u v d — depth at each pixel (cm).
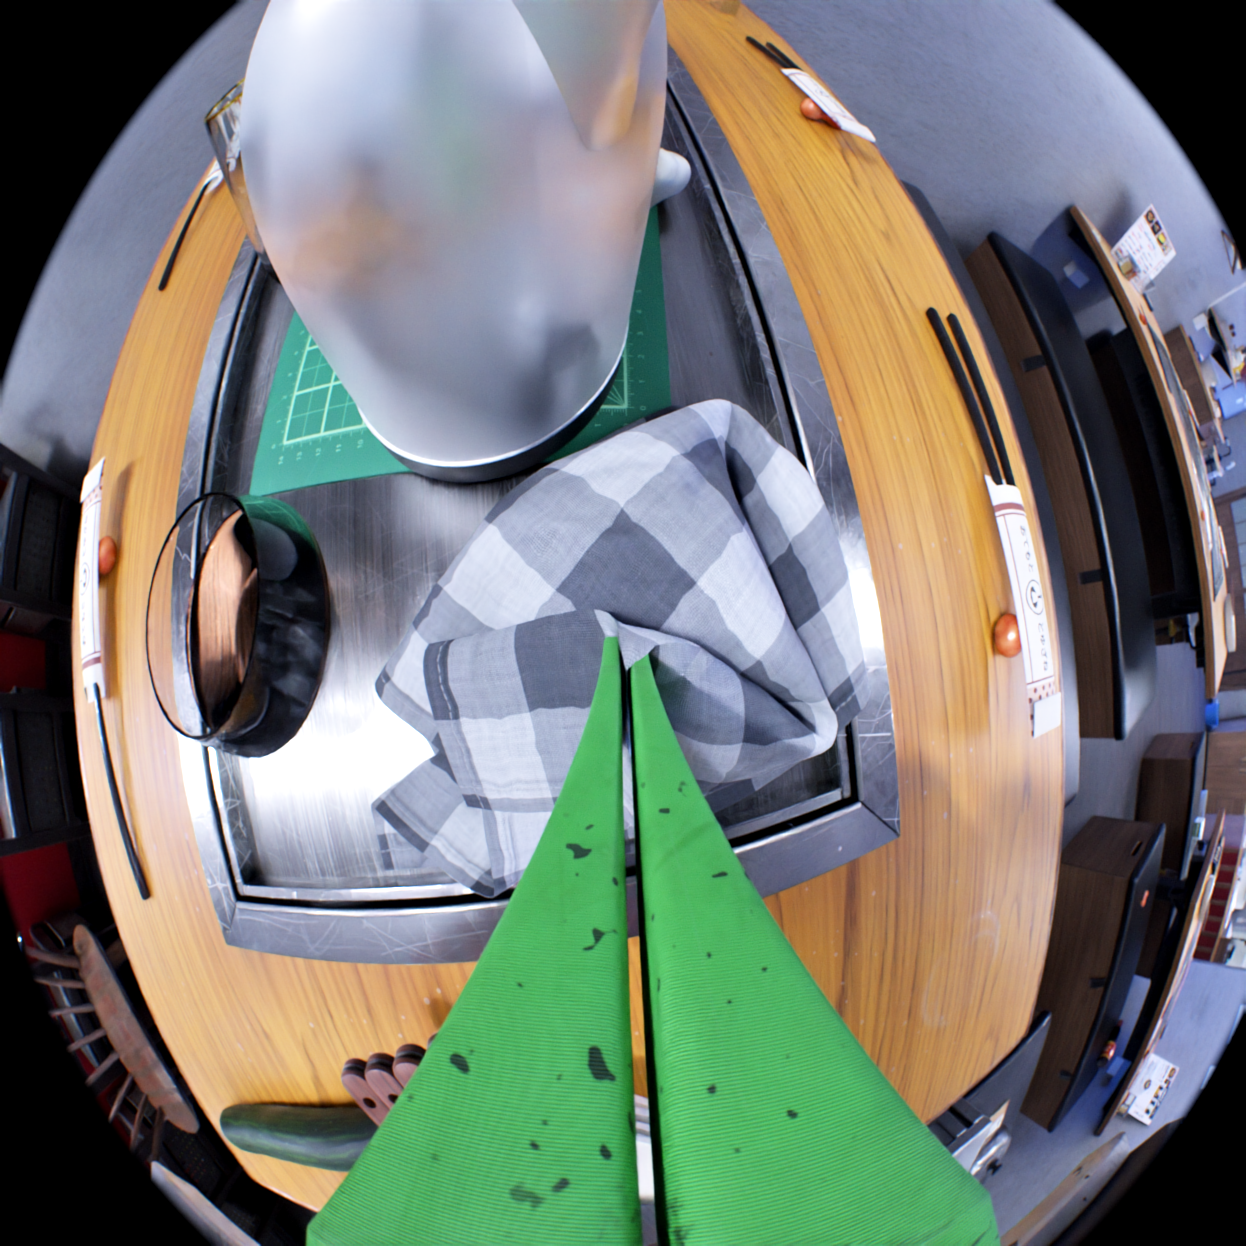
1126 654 64.1
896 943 19.4
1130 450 105.4
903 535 21.0
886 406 21.7
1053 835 22.1
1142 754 125.5
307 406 18.0
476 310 9.7
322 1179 11.9
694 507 12.7
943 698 20.8
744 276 20.8
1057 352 68.2
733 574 12.7
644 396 20.7
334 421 18.2
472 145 5.5
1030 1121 79.8
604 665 10.0
